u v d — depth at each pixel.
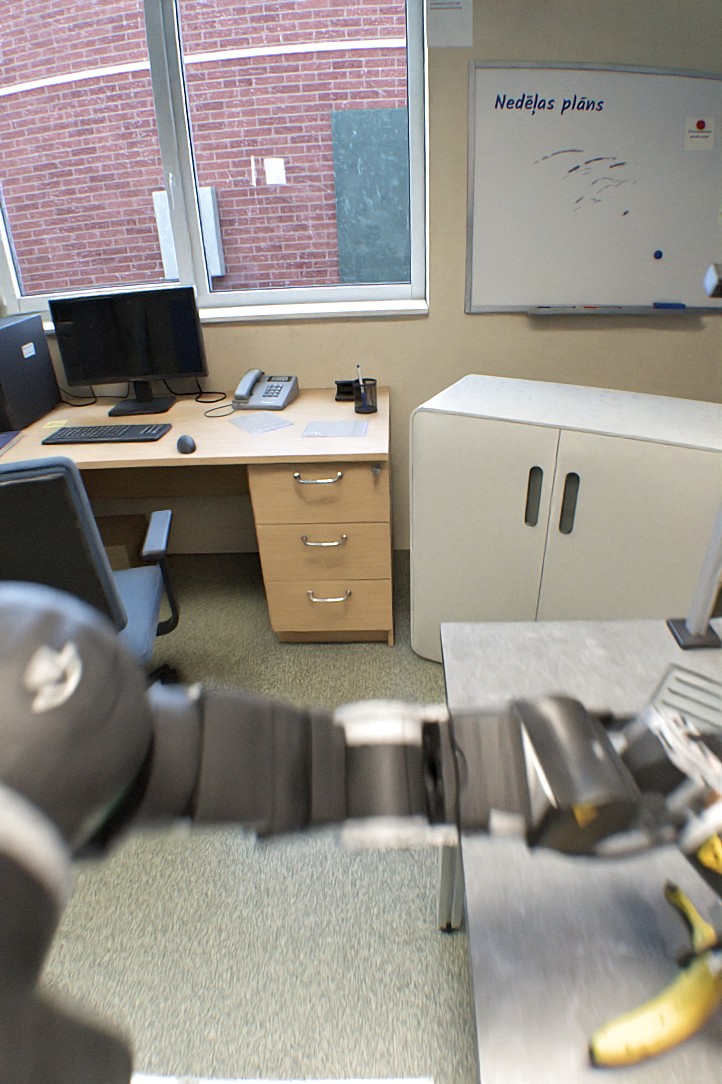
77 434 1.867
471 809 0.348
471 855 0.568
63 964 1.178
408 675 1.956
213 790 0.258
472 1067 1.010
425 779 0.391
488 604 1.772
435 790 0.385
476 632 0.865
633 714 0.452
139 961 1.193
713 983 0.421
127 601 1.570
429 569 1.822
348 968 1.183
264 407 2.055
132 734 0.222
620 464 1.389
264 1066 1.020
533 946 0.488
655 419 1.436
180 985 1.151
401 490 2.515
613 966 0.467
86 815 0.200
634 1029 0.398
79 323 1.973
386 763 0.349
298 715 0.315
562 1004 0.445
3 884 0.162
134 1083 0.639
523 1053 0.415
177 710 0.264
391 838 0.332
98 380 2.078
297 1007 1.116
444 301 2.128
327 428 1.871
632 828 0.384
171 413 2.075
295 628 2.030
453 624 0.883
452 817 0.351
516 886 0.537
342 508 1.791
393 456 2.438
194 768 0.255
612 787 0.359
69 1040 0.157
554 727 0.401
